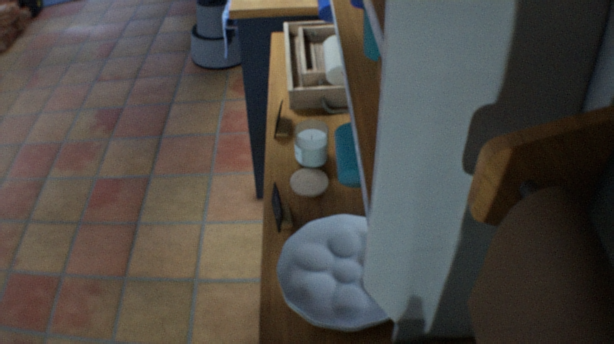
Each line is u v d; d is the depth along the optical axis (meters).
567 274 0.303
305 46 1.525
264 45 1.743
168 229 2.104
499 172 0.408
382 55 0.487
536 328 0.307
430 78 0.456
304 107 1.314
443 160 0.523
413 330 0.763
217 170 2.382
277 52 1.550
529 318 0.318
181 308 1.800
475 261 0.646
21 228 2.096
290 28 1.582
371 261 0.633
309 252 0.938
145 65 3.175
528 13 0.409
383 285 0.671
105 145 2.552
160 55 3.266
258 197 2.233
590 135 0.383
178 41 3.407
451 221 0.589
